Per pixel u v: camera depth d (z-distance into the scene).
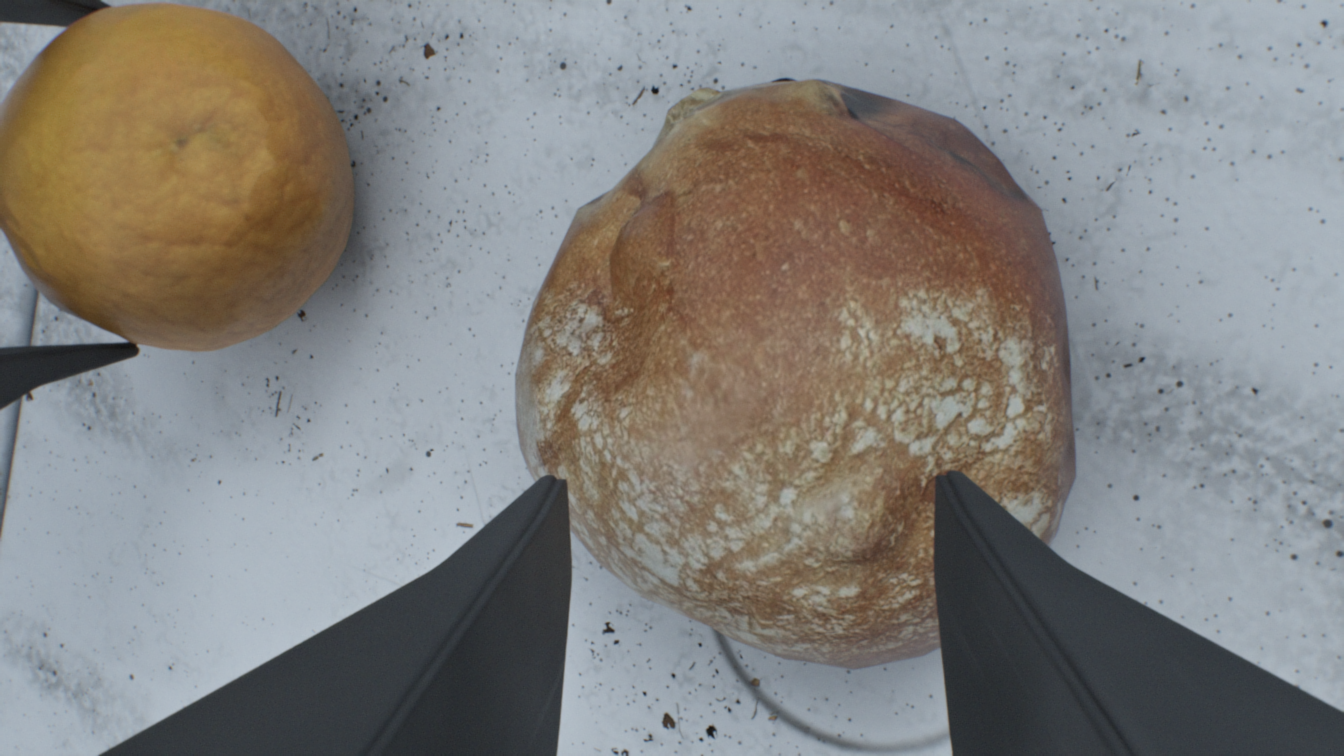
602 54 0.251
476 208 0.268
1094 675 0.083
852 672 0.245
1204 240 0.210
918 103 0.226
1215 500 0.214
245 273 0.236
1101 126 0.214
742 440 0.180
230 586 0.311
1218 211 0.208
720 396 0.180
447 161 0.269
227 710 0.082
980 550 0.107
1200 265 0.210
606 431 0.191
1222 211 0.208
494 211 0.266
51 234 0.226
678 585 0.198
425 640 0.092
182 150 0.227
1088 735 0.079
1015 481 0.188
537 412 0.205
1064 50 0.215
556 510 0.126
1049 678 0.087
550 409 0.202
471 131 0.266
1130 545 0.220
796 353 0.178
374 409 0.286
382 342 0.282
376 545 0.290
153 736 0.079
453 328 0.274
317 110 0.246
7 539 0.343
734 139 0.194
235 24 0.243
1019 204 0.197
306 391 0.293
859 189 0.184
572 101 0.255
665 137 0.206
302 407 0.294
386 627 0.094
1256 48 0.203
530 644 0.114
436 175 0.271
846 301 0.178
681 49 0.244
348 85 0.278
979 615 0.108
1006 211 0.191
